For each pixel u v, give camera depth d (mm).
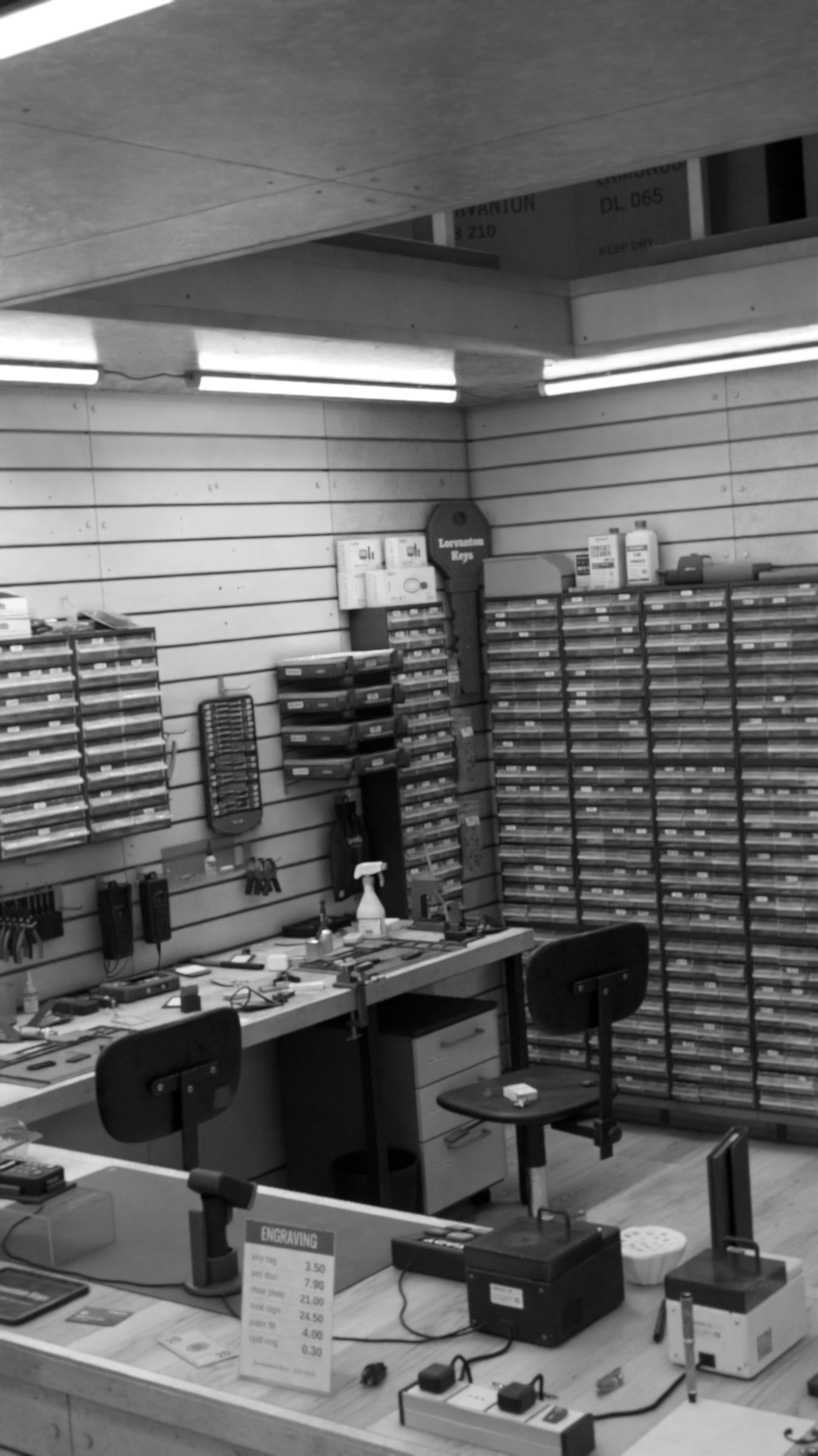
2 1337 2774
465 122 2441
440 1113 5443
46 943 5094
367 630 6058
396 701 5895
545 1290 2585
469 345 4900
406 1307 2783
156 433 5447
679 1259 2803
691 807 6055
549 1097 4928
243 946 5702
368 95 2270
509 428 6502
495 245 5424
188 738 5525
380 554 6233
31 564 5063
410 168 2692
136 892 5356
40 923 5043
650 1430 2331
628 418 6218
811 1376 2451
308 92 2237
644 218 5304
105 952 5203
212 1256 2893
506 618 6431
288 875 5863
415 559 6173
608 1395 2438
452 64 2159
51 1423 2779
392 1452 2335
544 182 2855
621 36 2092
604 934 4757
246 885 5695
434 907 6193
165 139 2418
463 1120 5530
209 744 5559
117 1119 4066
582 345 5271
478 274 4934
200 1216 2866
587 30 2059
